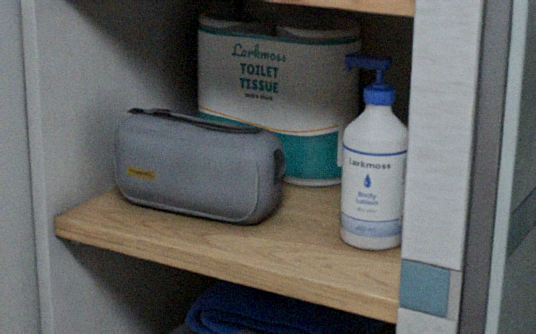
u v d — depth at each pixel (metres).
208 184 1.118
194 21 1.356
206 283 1.500
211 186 1.117
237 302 1.213
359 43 1.239
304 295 1.014
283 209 1.190
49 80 1.116
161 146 1.133
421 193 0.906
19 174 1.158
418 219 0.914
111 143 1.236
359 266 1.037
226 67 1.264
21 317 1.201
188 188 1.129
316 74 1.216
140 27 1.250
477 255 0.902
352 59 1.048
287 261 1.047
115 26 1.205
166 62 1.313
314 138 1.241
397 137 1.041
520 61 0.836
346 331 1.171
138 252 1.109
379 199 1.053
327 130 1.239
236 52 1.253
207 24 1.266
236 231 1.123
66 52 1.134
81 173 1.193
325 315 1.184
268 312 1.192
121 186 1.177
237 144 1.104
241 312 1.203
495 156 0.869
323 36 1.203
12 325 1.189
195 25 1.360
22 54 1.130
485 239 0.894
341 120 1.243
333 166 1.257
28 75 1.104
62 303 1.201
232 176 1.104
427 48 0.866
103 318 1.280
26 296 1.203
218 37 1.257
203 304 1.222
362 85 1.398
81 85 1.167
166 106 1.330
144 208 1.186
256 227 1.135
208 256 1.061
